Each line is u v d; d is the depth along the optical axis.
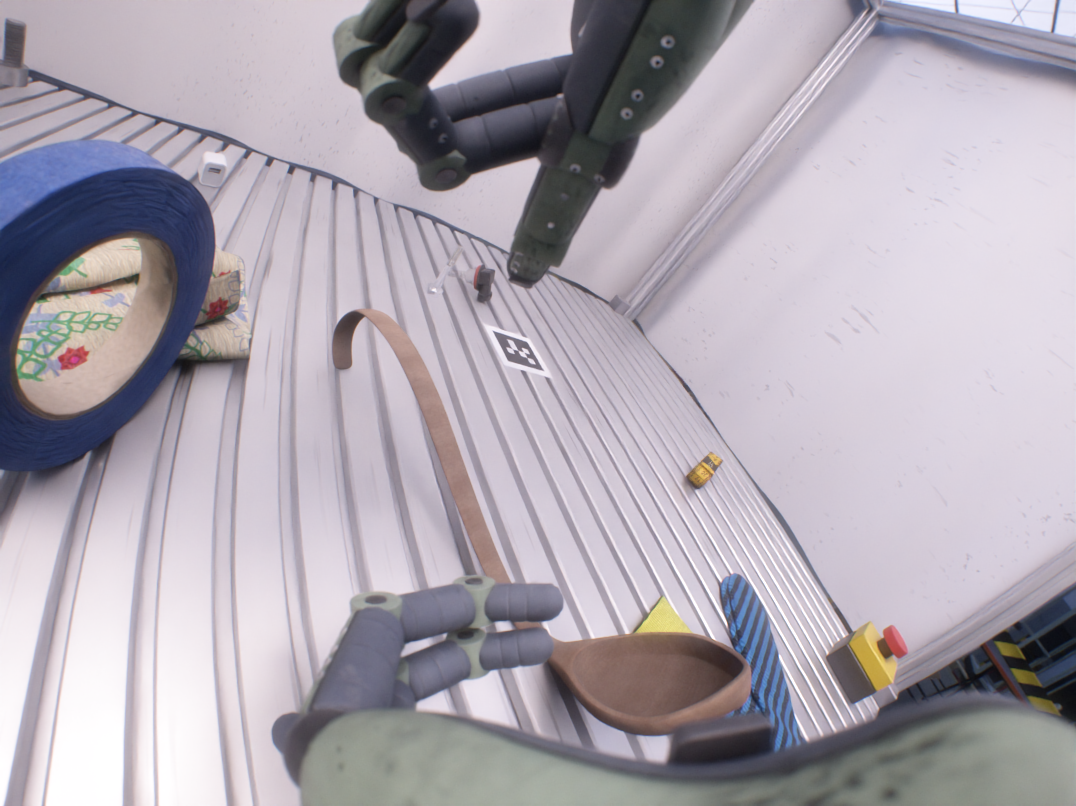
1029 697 0.848
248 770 0.106
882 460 0.517
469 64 0.481
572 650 0.213
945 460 0.438
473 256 0.616
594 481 0.378
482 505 0.279
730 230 0.783
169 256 0.135
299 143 0.484
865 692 0.338
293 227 0.382
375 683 0.079
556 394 0.461
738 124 0.686
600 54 0.077
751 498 0.591
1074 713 2.509
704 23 0.067
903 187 0.516
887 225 0.536
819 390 0.596
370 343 0.347
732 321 0.750
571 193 0.111
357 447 0.251
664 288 0.897
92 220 0.089
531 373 0.455
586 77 0.082
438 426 0.241
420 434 0.293
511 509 0.293
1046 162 0.339
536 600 0.139
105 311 0.177
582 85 0.084
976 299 0.424
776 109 0.673
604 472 0.399
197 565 0.144
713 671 0.186
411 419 0.298
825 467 0.584
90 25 0.271
